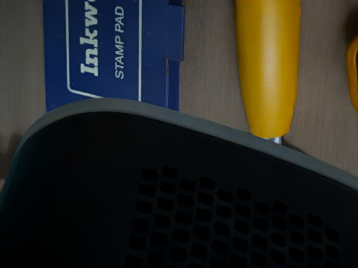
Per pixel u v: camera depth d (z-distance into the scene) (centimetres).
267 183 15.2
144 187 14.4
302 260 14.3
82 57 55.1
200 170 14.9
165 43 52.1
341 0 48.4
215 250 14.3
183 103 54.8
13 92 60.7
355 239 15.1
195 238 13.8
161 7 51.5
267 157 15.7
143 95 53.8
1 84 61.0
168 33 51.8
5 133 62.1
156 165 14.7
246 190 14.9
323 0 48.8
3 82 60.9
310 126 51.3
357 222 15.4
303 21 49.7
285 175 15.5
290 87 48.9
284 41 47.9
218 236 14.0
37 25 58.2
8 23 59.3
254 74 48.5
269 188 15.1
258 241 14.3
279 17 47.3
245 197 15.0
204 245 13.8
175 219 14.0
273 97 48.7
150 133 15.2
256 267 13.8
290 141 52.1
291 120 51.7
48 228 13.6
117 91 54.6
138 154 14.8
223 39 52.3
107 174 14.4
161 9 51.5
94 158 14.6
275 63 48.1
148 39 52.5
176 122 15.6
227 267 13.7
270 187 15.1
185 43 53.5
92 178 14.3
